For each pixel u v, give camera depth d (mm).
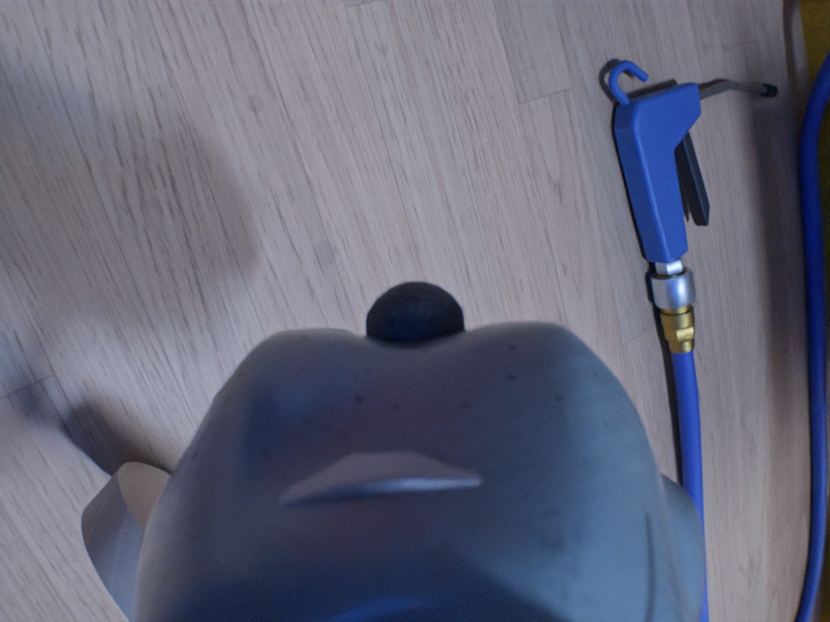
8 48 201
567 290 355
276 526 58
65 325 225
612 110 355
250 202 256
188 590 58
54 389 225
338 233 278
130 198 231
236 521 61
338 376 76
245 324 262
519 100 319
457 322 89
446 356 78
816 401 535
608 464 64
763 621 576
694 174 378
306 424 70
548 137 333
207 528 63
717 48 402
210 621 54
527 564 52
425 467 61
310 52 259
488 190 317
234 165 250
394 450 65
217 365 258
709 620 511
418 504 58
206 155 244
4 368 215
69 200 220
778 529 554
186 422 254
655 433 420
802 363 525
